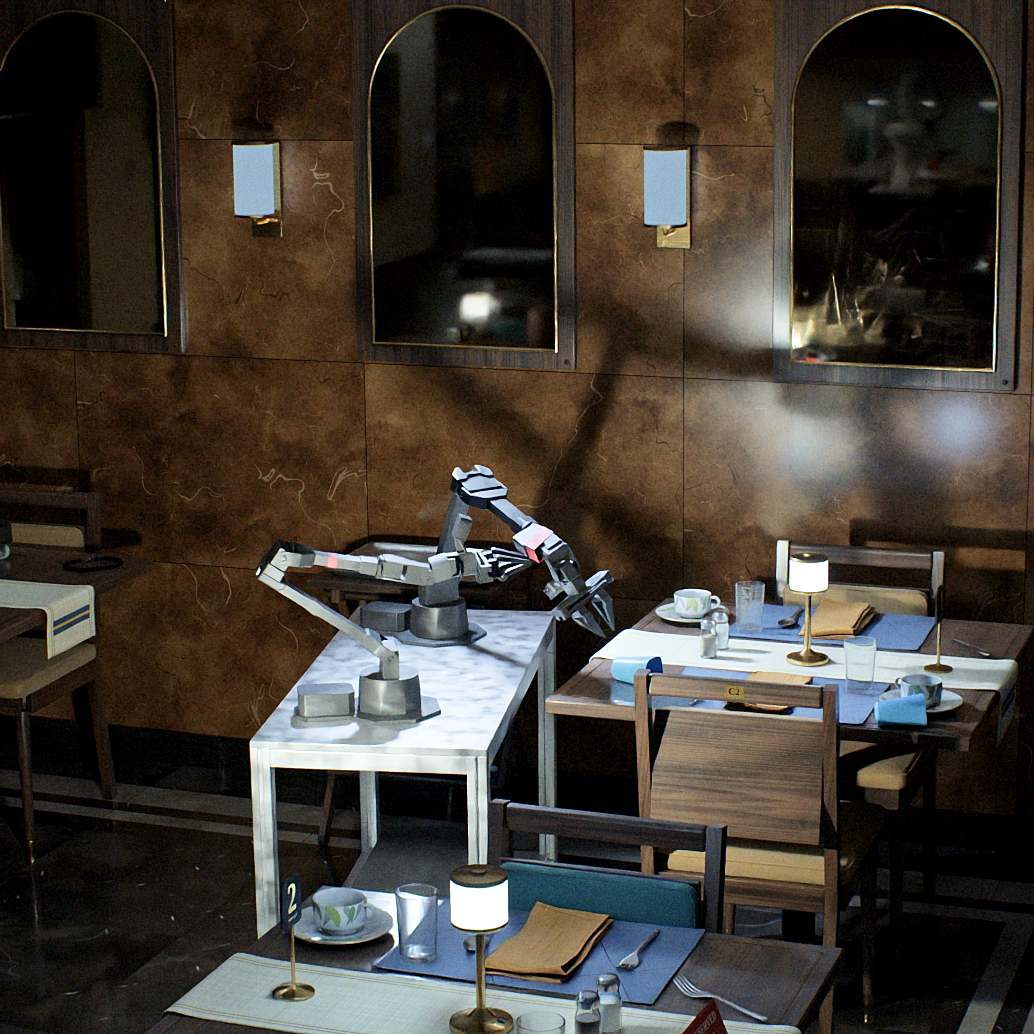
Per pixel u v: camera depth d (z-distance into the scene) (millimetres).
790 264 6288
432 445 6758
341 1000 3722
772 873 5070
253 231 6793
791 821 4966
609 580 5345
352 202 6689
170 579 7123
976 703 5182
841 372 6308
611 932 3973
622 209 6437
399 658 5563
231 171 6791
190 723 7201
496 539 6751
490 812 4224
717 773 5008
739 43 6242
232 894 6208
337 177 6688
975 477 6269
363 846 6109
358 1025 3632
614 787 6771
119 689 7259
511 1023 3610
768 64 6228
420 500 6804
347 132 6651
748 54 6240
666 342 6472
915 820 6498
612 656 5562
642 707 5003
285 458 6917
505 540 6743
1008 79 6012
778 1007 3680
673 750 5034
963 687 5292
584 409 6588
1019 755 6380
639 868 6363
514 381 6638
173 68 6764
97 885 6272
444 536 5637
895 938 5717
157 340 6952
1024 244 6105
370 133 6600
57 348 7092
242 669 7104
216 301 6888
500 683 5361
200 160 6816
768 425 6426
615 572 6654
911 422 6296
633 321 6491
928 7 6041
